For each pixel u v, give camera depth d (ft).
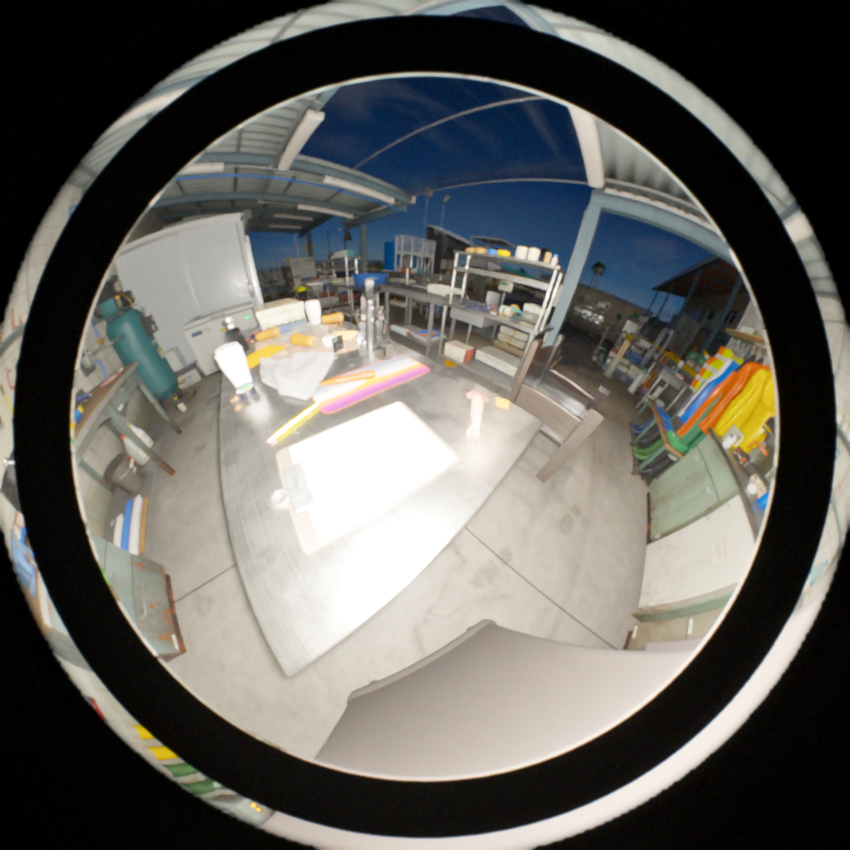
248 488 0.909
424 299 7.105
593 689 0.337
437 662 1.486
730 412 1.972
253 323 7.309
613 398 8.659
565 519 3.696
